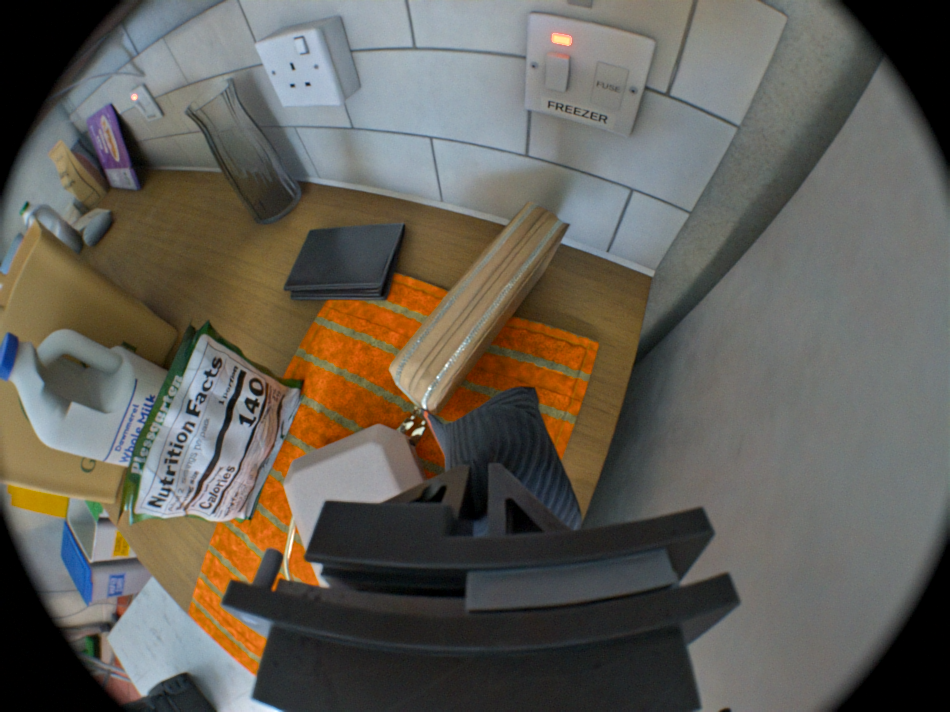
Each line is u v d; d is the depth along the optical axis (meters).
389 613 0.050
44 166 0.361
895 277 0.066
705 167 0.215
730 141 0.184
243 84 0.281
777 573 0.088
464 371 0.257
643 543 0.058
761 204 0.219
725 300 0.240
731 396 0.190
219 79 0.274
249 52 0.233
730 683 0.072
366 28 0.201
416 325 0.342
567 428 0.301
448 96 0.255
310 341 0.341
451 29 0.190
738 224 0.252
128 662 0.236
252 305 0.367
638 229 0.312
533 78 0.206
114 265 0.434
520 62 0.203
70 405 0.157
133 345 0.290
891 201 0.065
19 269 0.151
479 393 0.315
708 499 0.171
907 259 0.058
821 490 0.086
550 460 0.137
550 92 0.212
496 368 0.323
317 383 0.325
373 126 0.314
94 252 0.467
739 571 0.112
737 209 0.239
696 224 0.279
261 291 0.373
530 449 0.132
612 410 0.308
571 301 0.349
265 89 0.287
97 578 0.586
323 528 0.067
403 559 0.061
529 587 0.056
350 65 0.236
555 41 0.170
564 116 0.228
